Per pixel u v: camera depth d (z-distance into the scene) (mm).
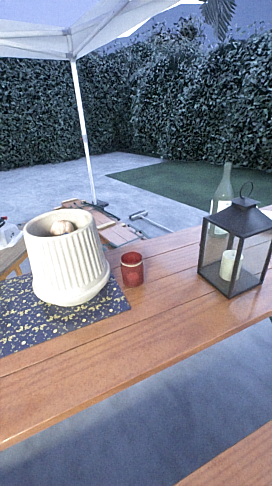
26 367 495
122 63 6809
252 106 3827
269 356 1245
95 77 6879
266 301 612
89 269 592
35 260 557
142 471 880
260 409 1033
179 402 1078
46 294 597
